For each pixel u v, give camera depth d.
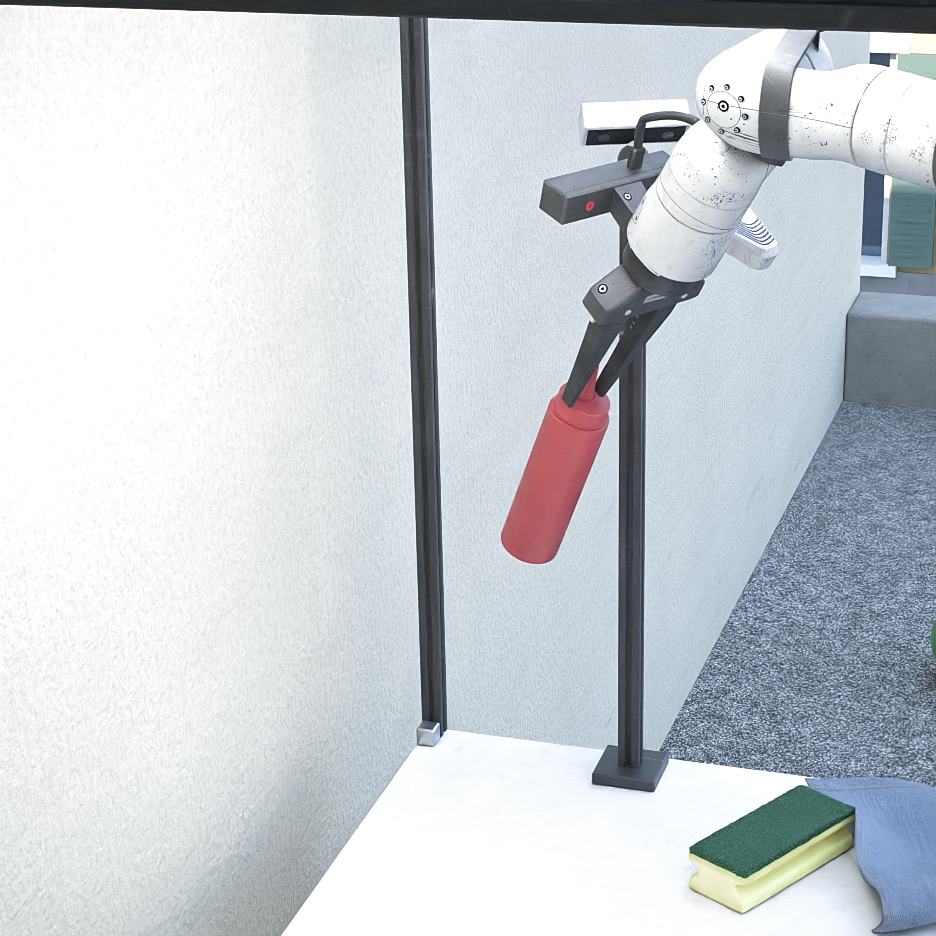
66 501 1.623
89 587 1.670
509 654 2.776
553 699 3.001
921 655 4.002
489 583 2.664
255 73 1.872
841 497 4.731
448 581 2.510
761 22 0.644
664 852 1.932
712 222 1.617
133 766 1.772
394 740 2.382
